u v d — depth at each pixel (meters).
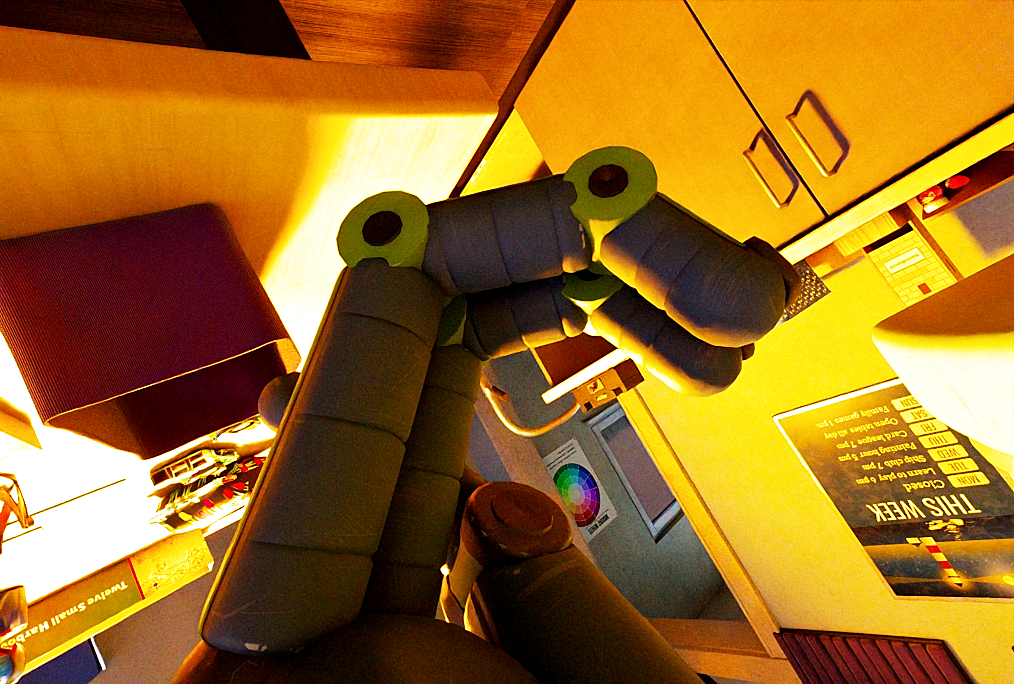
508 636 0.076
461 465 0.089
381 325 0.073
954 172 0.836
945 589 1.532
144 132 0.187
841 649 1.792
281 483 0.064
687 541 3.984
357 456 0.066
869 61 0.889
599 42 1.223
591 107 1.287
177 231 0.223
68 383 0.192
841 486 1.638
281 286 0.334
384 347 0.072
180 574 1.044
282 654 0.058
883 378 1.478
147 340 0.206
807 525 1.776
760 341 1.690
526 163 1.808
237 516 1.335
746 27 0.999
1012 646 1.476
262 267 0.302
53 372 0.192
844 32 0.901
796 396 1.662
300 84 0.214
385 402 0.070
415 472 0.082
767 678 2.073
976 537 1.438
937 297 0.397
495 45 1.381
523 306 0.090
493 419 3.004
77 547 0.713
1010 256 0.409
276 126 0.212
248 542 0.062
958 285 0.401
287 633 0.058
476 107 0.271
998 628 1.490
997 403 0.272
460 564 0.091
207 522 0.708
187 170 0.211
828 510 1.708
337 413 0.067
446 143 0.282
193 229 0.225
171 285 0.216
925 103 0.856
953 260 1.302
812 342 1.578
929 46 0.837
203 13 0.313
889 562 1.613
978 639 1.532
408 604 0.076
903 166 0.894
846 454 1.596
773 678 2.052
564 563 0.083
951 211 1.278
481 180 1.745
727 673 2.218
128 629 2.225
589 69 1.262
